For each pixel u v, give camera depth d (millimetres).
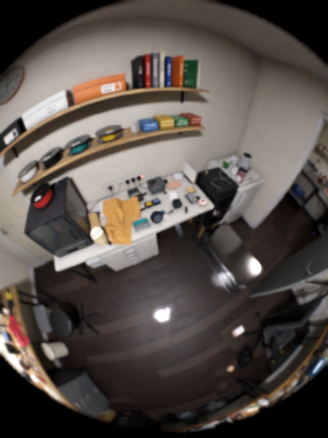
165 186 1431
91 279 1410
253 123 1269
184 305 1410
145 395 536
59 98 372
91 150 715
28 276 1238
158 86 612
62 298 1298
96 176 1121
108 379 656
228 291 1479
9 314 358
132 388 610
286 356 575
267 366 638
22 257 1177
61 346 767
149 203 1263
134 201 1245
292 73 362
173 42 412
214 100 987
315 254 740
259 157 1448
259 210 1784
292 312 705
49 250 795
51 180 879
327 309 537
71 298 1328
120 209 1184
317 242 860
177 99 882
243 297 1420
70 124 663
